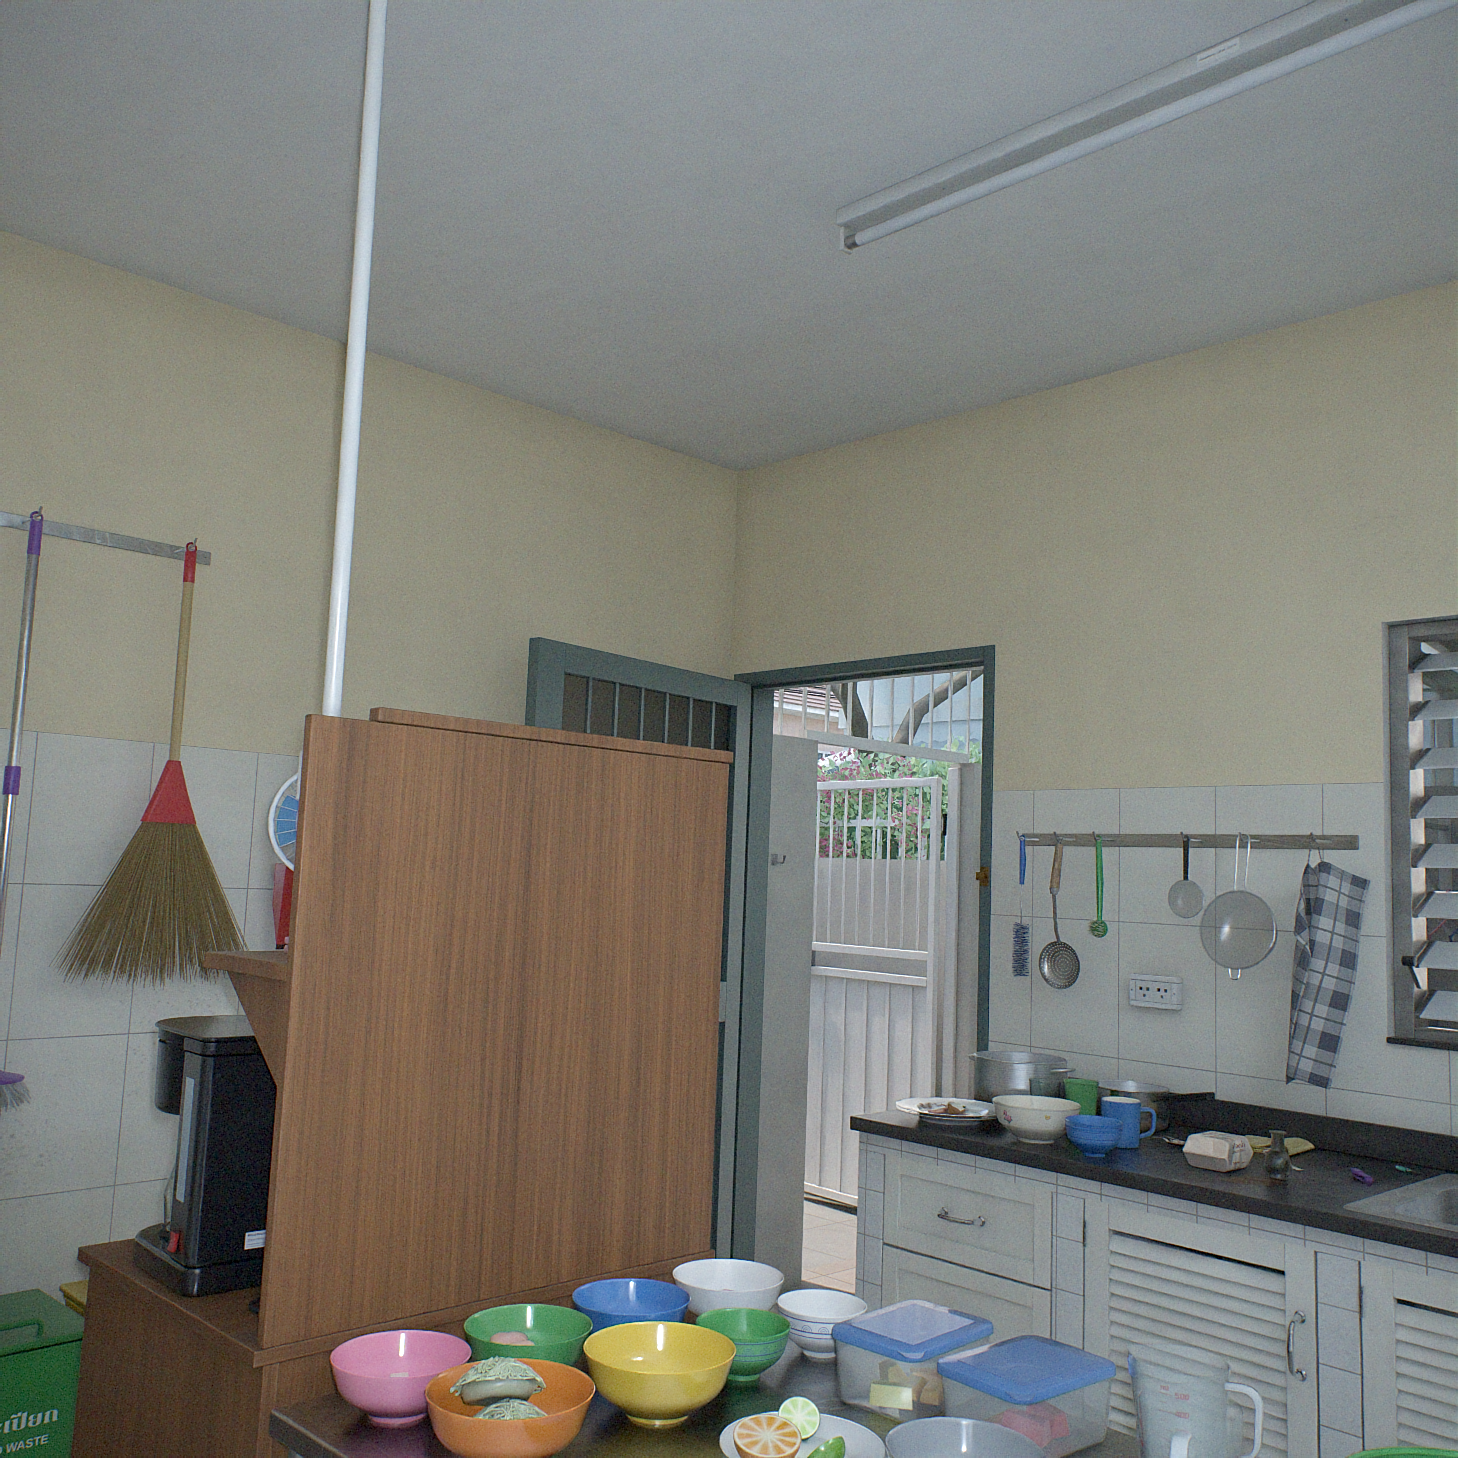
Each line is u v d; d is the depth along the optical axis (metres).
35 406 3.054
